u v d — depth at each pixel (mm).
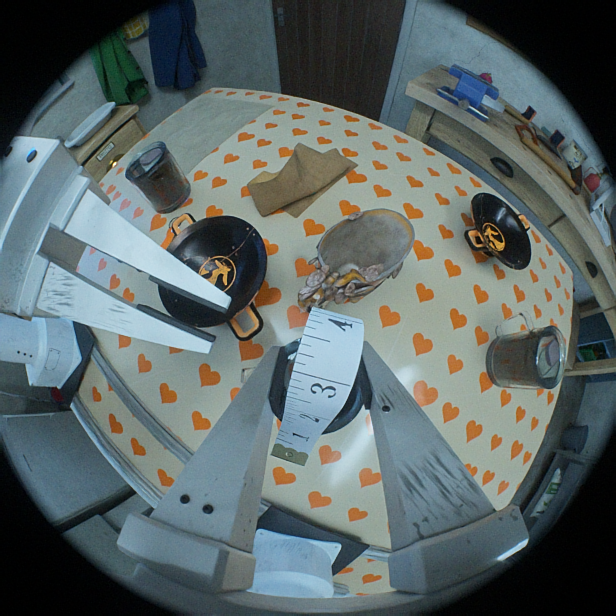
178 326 71
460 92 301
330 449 272
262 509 231
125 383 293
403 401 61
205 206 372
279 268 336
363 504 246
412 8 289
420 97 430
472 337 302
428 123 526
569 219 346
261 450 57
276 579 133
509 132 367
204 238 302
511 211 295
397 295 322
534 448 236
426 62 567
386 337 308
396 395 63
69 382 268
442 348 300
